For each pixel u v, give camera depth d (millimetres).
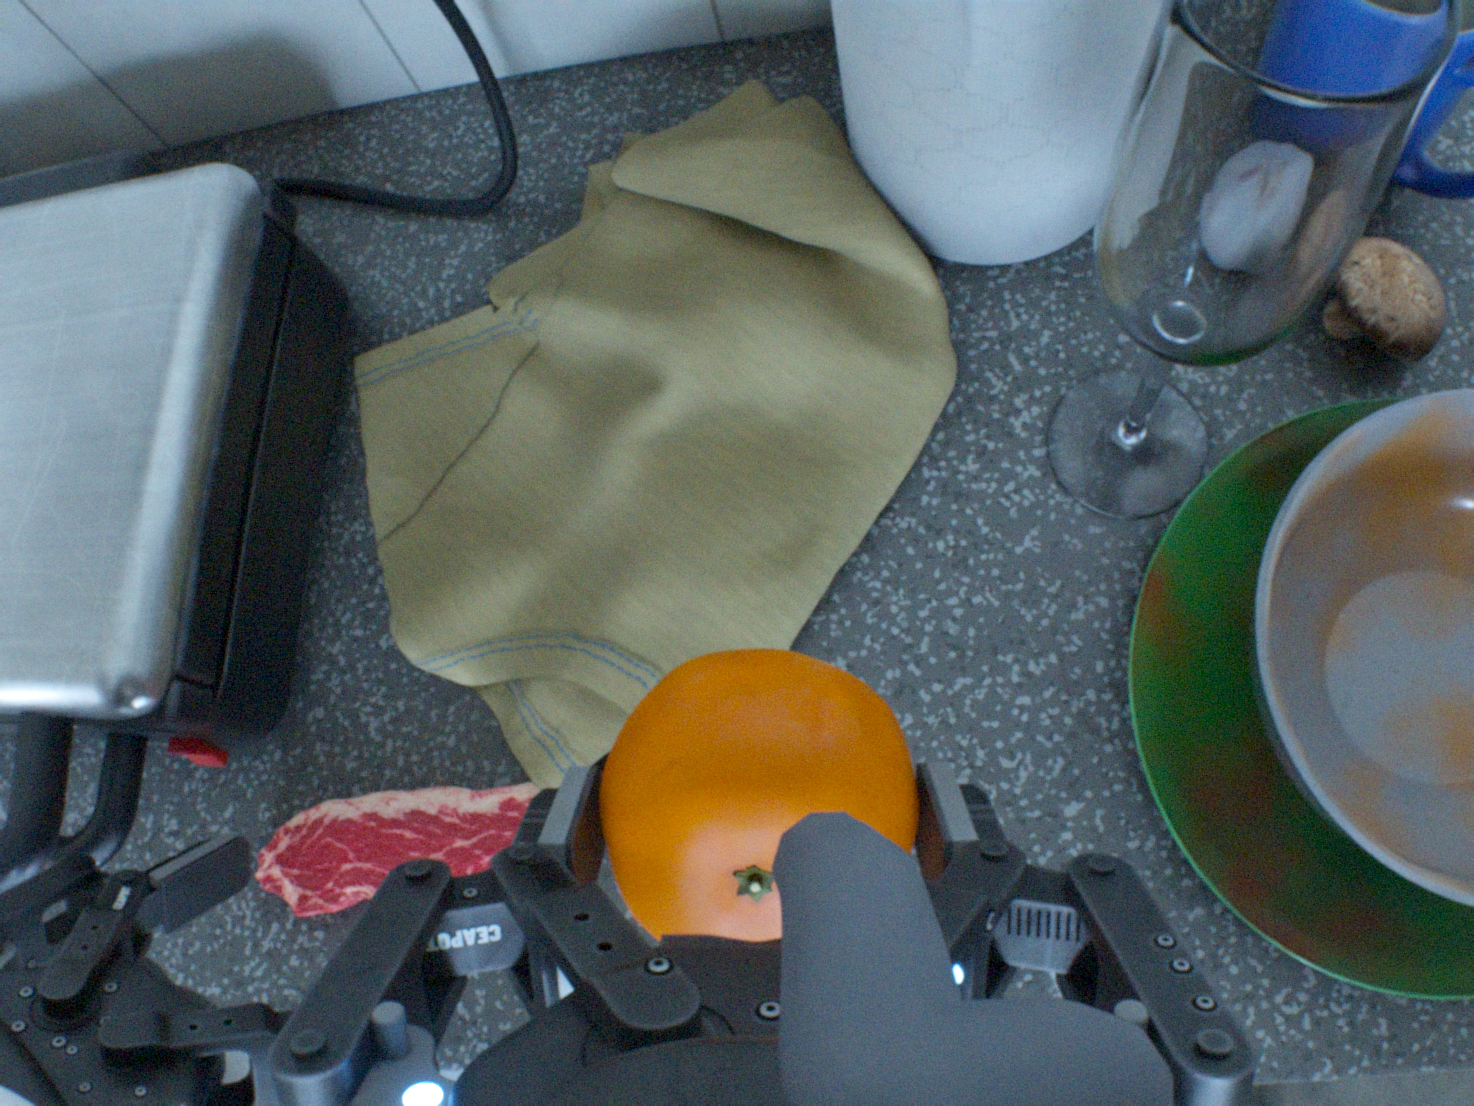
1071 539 365
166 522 324
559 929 157
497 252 446
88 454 329
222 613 349
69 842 351
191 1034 247
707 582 357
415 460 421
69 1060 236
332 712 400
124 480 323
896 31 299
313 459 408
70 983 250
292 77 466
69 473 329
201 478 340
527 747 368
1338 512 318
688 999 137
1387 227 373
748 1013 146
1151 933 158
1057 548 365
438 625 377
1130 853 332
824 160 384
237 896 387
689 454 383
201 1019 253
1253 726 329
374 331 447
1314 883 308
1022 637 359
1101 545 362
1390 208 375
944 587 369
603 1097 99
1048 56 290
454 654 377
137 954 300
